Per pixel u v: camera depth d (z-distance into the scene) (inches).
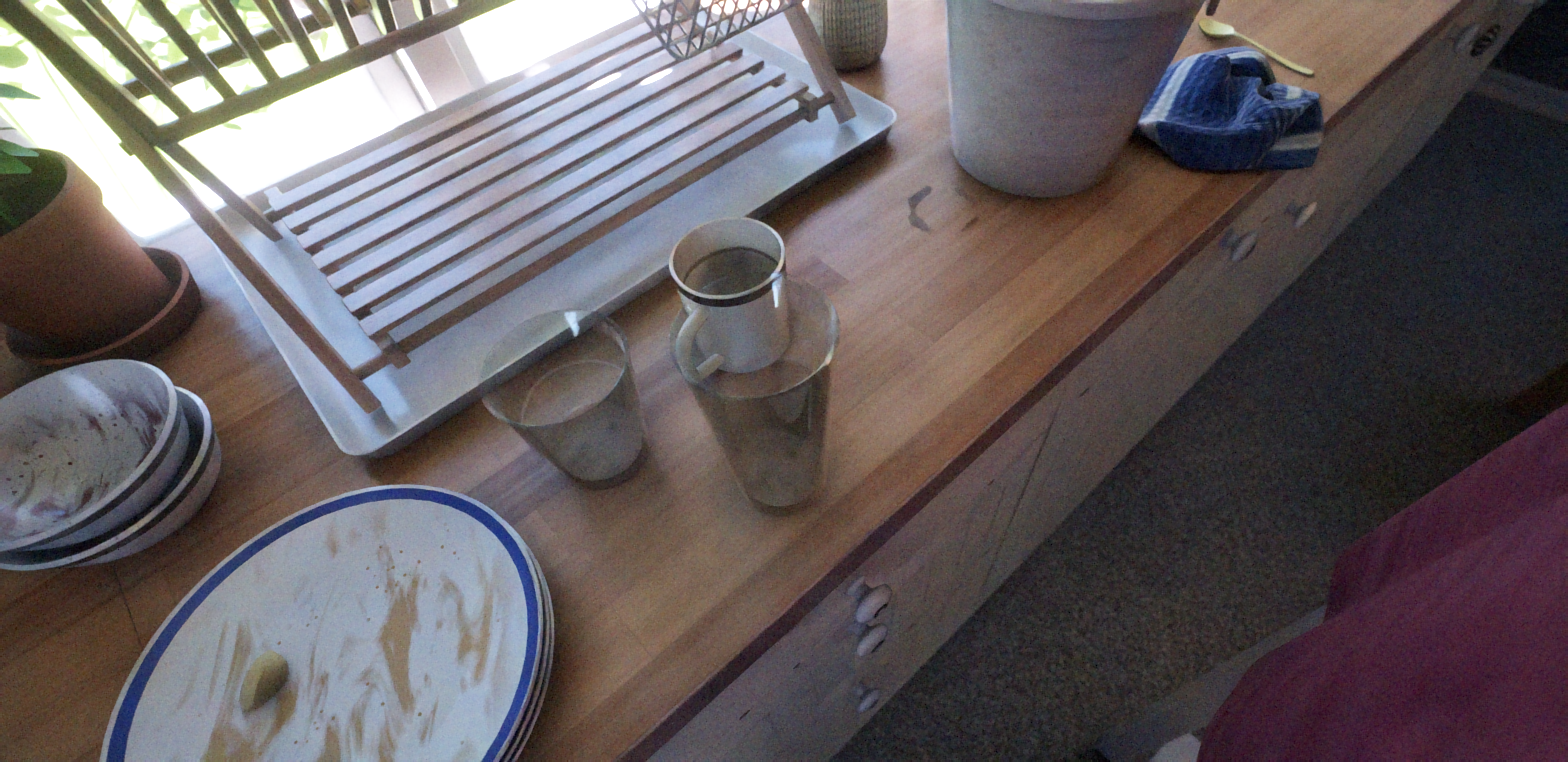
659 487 17.18
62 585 16.46
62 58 12.16
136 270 19.67
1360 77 25.18
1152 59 18.17
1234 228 26.66
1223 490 52.24
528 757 13.90
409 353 19.82
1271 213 30.65
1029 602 48.28
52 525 15.59
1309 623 22.54
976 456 18.54
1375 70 25.37
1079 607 47.91
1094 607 47.86
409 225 20.33
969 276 20.60
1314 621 22.22
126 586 16.37
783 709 23.25
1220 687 27.81
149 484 15.13
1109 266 20.58
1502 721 8.18
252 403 19.23
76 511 16.14
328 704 13.87
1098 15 16.11
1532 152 71.49
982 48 18.72
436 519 15.67
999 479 24.62
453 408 18.16
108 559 15.48
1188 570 48.98
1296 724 12.59
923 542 22.43
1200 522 50.92
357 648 14.47
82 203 17.91
